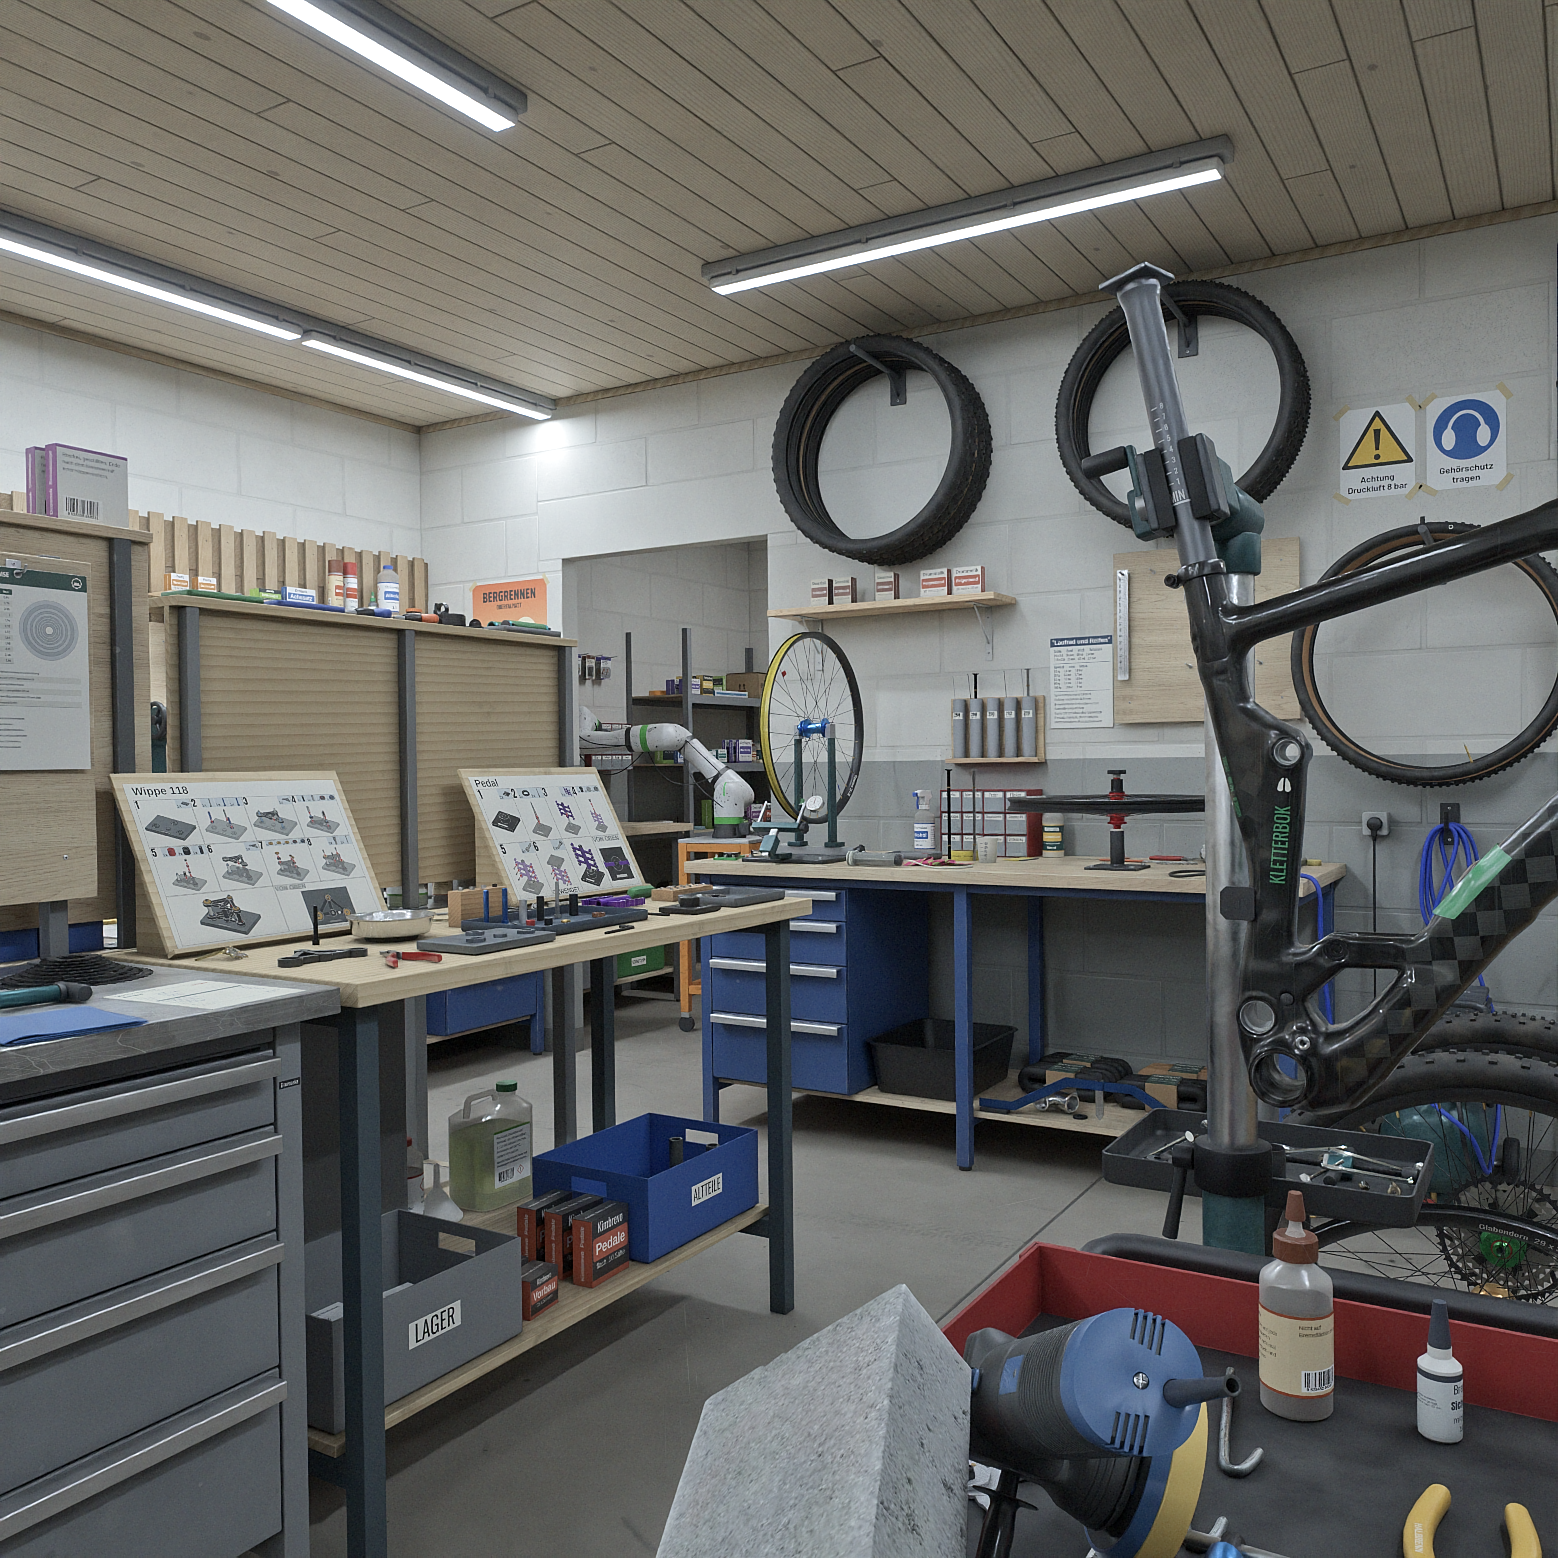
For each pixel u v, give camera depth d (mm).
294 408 5285
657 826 6416
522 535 5549
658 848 7262
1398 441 3811
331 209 3556
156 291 3941
